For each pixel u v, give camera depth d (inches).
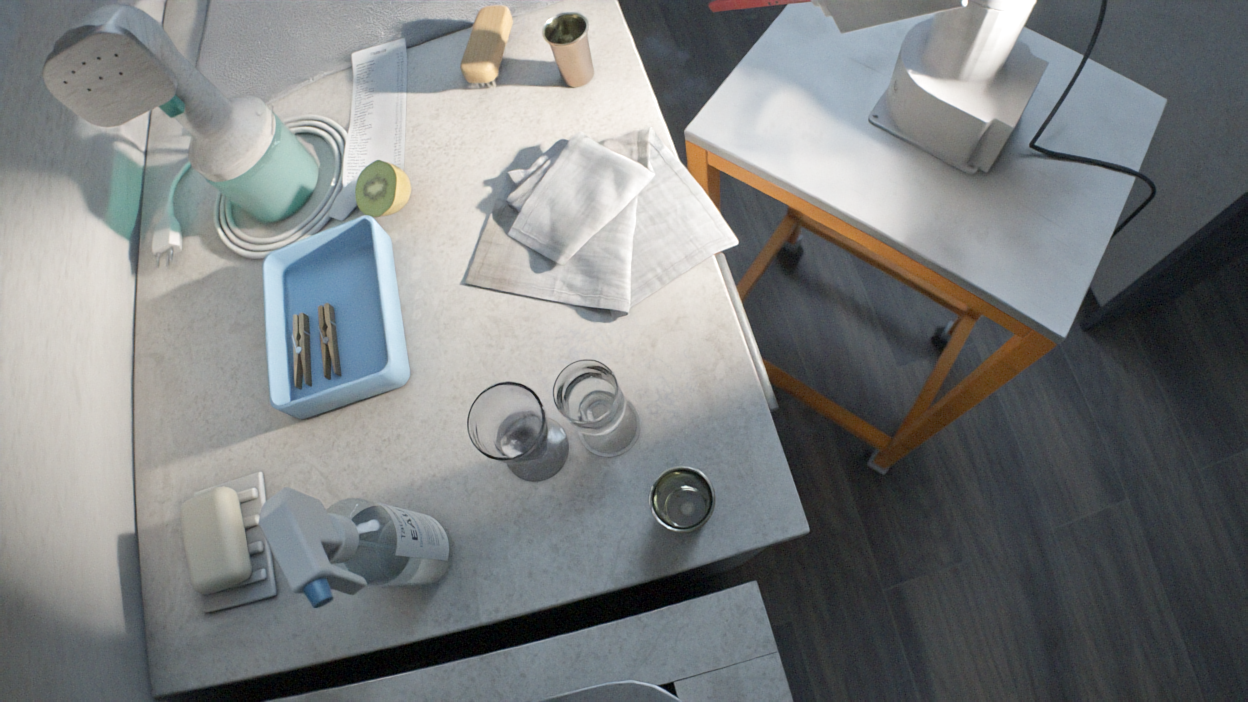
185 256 24.64
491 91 24.90
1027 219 23.87
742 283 50.88
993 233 23.87
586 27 22.06
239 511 20.15
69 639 17.21
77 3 23.70
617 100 23.97
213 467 21.63
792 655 49.88
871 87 26.45
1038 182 24.27
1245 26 29.51
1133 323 53.89
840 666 49.16
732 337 20.68
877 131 25.76
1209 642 45.35
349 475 20.90
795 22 27.97
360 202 22.97
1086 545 49.15
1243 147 32.53
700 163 28.36
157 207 25.74
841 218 25.33
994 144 23.13
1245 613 45.50
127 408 22.71
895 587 50.37
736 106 26.90
